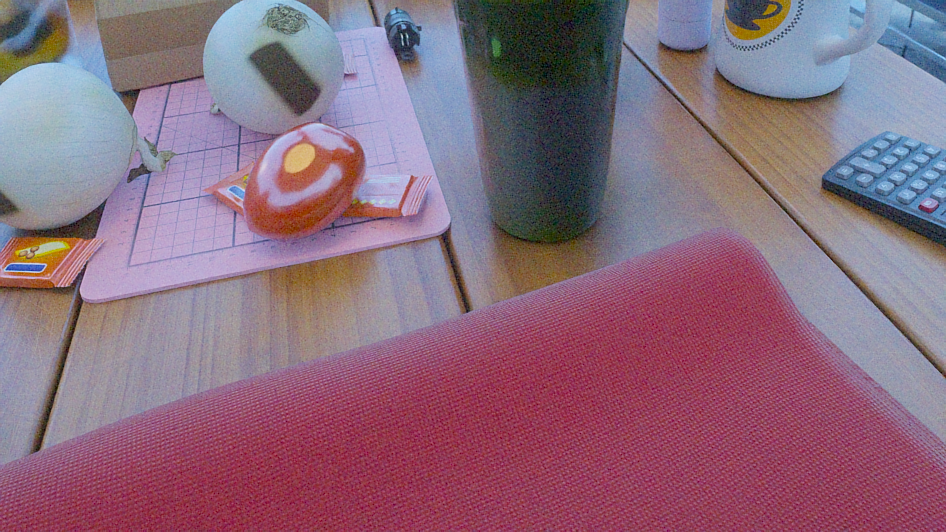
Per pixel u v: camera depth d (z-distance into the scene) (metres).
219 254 0.409
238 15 0.486
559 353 0.322
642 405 0.310
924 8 1.868
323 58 0.489
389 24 0.621
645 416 0.306
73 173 0.409
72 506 0.268
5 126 0.401
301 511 0.272
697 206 0.432
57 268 0.398
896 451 0.286
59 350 0.359
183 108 0.550
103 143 0.422
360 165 0.417
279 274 0.397
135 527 0.265
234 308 0.377
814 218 0.418
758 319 0.340
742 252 0.362
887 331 0.347
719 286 0.349
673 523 0.269
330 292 0.384
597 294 0.347
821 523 0.266
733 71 0.541
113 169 0.431
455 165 0.477
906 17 2.495
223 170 0.479
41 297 0.390
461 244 0.412
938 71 2.171
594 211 0.411
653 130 0.503
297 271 0.399
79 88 0.424
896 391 0.319
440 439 0.294
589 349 0.324
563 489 0.281
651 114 0.520
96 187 0.423
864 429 0.295
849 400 0.307
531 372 0.315
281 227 0.396
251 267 0.399
